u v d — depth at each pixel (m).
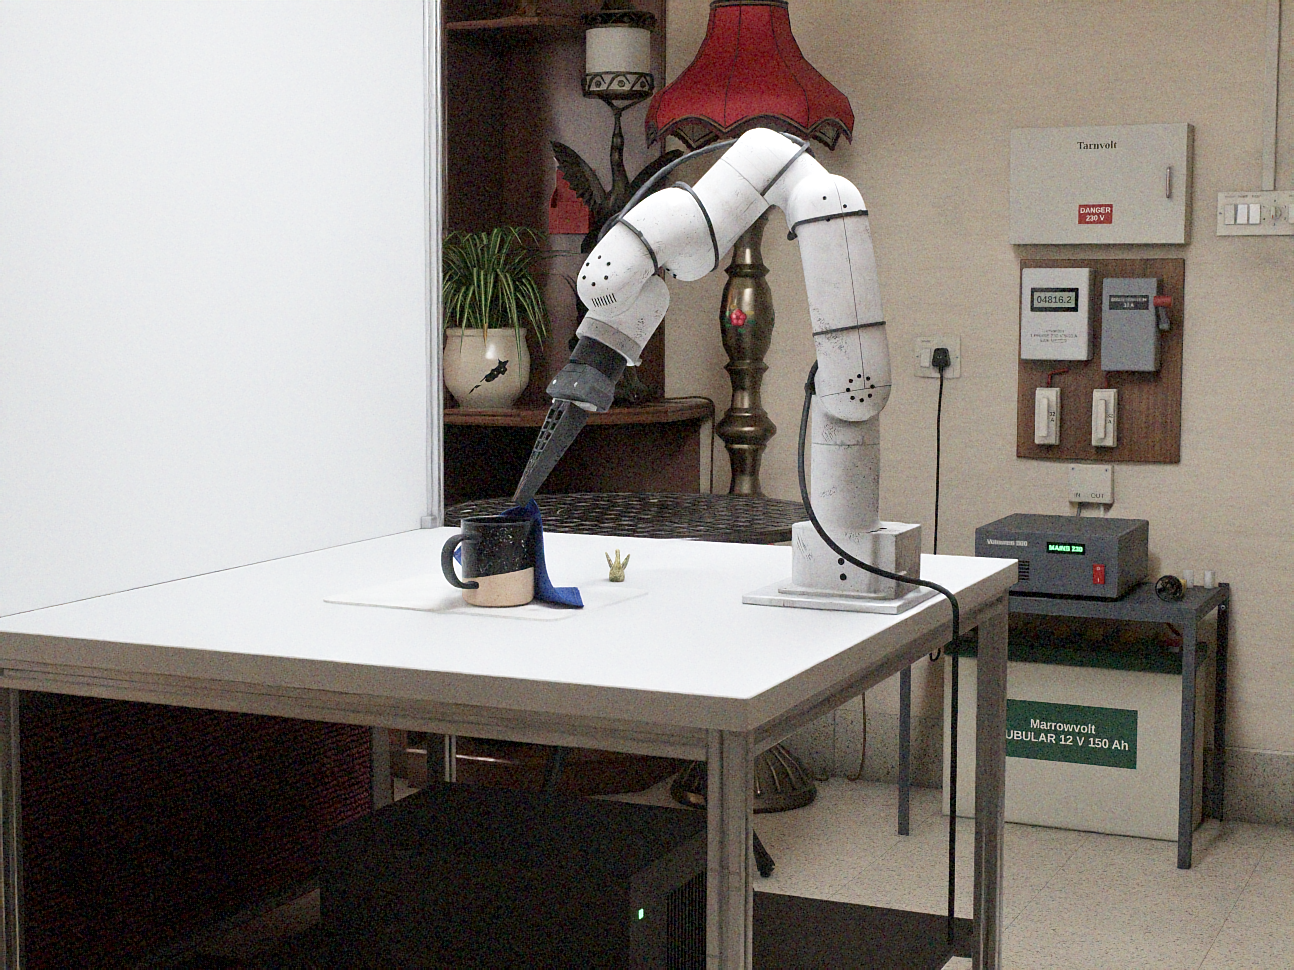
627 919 2.137
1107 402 4.161
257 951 3.332
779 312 4.511
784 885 3.707
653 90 4.586
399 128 2.957
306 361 2.757
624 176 4.386
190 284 2.514
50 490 2.291
